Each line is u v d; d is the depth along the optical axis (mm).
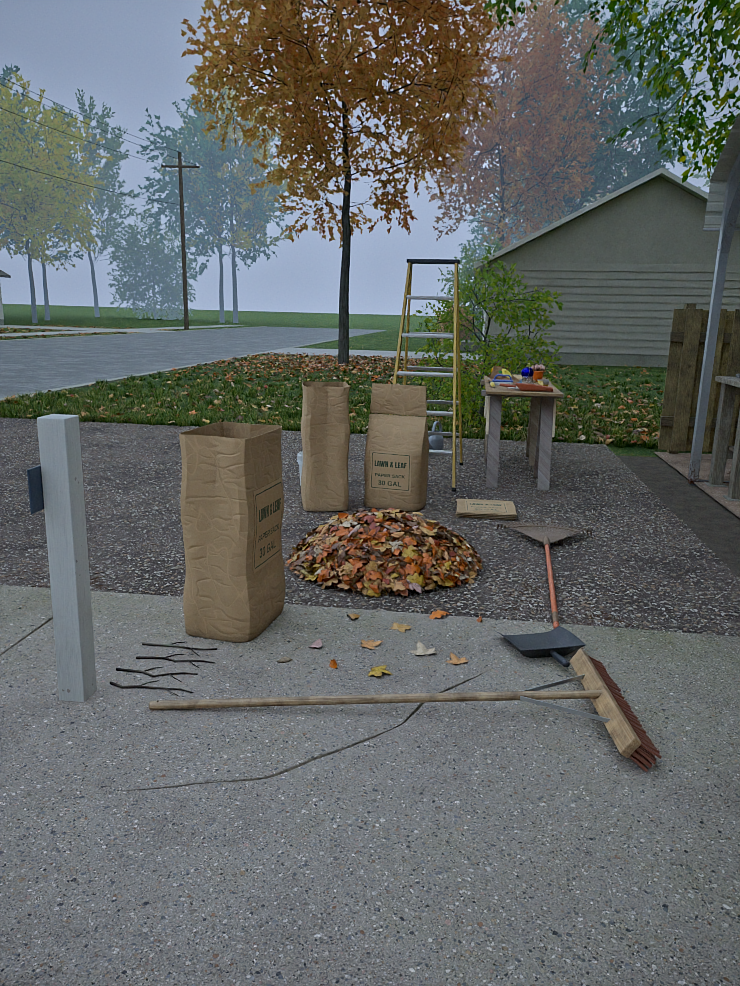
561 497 5601
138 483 5703
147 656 2865
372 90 15842
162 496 5332
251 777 2160
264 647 2985
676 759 2306
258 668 2810
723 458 6026
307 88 16072
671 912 1720
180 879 1776
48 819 1972
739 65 8581
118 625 3159
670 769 2255
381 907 1706
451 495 5577
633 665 2915
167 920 1659
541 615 3387
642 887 1790
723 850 1923
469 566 3828
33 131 45542
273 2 15121
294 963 1559
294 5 13760
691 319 7126
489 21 15442
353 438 7932
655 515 5150
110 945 1594
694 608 3520
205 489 2924
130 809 2015
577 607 3477
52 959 1560
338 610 3370
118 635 3064
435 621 3277
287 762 2235
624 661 2947
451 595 3582
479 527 4757
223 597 2980
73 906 1694
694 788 2168
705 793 2148
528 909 1713
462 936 1635
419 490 5069
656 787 2167
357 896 1736
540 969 1561
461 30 38465
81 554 2473
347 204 17828
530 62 35544
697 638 3179
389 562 3641
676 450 7417
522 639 3106
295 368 16665
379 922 1665
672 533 4736
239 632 3004
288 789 2110
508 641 3096
